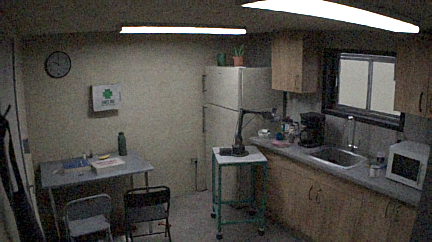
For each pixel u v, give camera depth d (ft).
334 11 3.665
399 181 7.039
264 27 10.137
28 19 5.175
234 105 11.347
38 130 9.936
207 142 13.332
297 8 3.602
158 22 8.163
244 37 13.826
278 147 10.274
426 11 3.895
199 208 12.334
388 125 8.648
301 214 9.607
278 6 3.513
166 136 12.664
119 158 10.200
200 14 6.471
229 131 11.804
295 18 6.897
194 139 13.380
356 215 7.760
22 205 2.714
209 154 13.297
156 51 11.814
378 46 8.705
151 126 12.246
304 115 10.073
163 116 12.446
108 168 9.469
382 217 7.038
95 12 5.341
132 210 9.061
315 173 8.977
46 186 8.197
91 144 11.078
